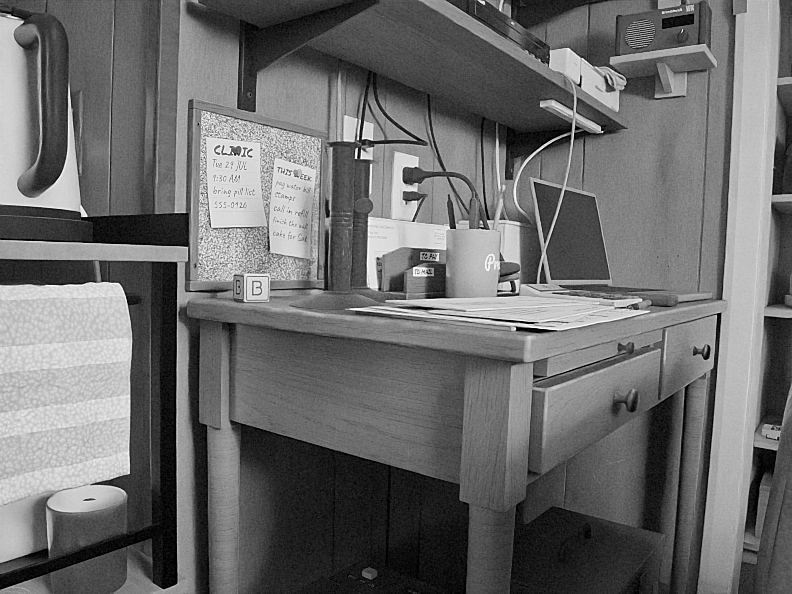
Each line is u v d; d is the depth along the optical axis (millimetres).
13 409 467
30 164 577
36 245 530
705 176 1220
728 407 1198
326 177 931
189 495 790
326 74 934
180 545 783
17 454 470
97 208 811
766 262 1247
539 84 1000
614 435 1347
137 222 700
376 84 987
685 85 1225
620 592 983
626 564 1077
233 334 728
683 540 1205
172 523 658
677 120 1247
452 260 835
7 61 564
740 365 1185
